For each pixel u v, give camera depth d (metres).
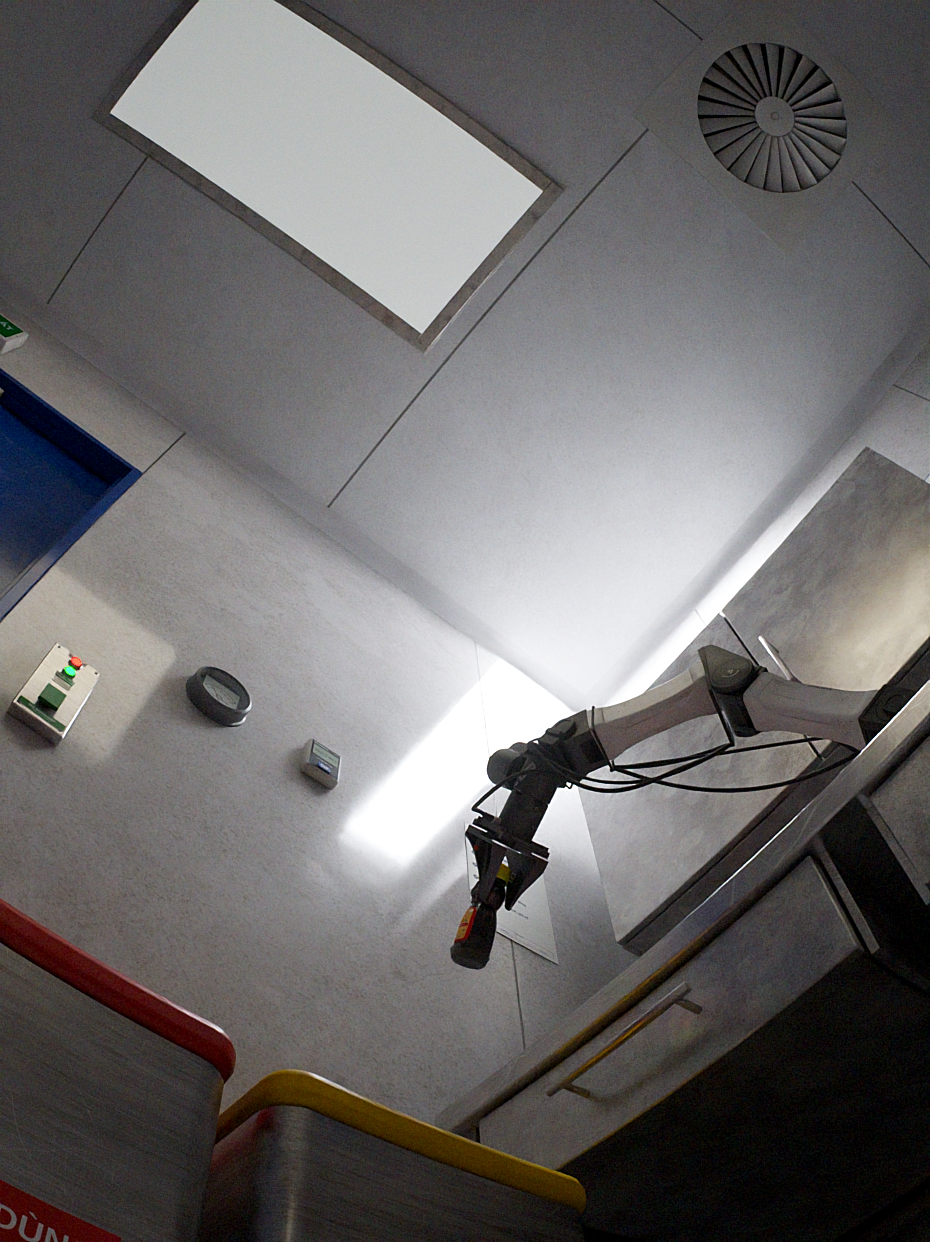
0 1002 0.475
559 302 2.517
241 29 2.149
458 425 2.645
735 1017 0.808
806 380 2.623
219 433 2.618
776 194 2.395
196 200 2.350
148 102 2.215
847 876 0.855
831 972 0.753
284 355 2.542
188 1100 0.516
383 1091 1.136
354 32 2.182
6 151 2.236
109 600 1.634
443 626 2.764
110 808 1.225
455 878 1.710
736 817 1.585
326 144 2.303
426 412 2.626
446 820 1.865
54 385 2.175
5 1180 0.379
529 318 2.532
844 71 2.237
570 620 2.896
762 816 1.543
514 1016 1.471
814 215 2.419
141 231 2.373
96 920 1.046
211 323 2.493
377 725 1.990
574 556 2.815
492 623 2.889
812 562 1.854
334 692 1.974
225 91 2.221
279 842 1.440
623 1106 0.845
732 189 2.390
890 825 0.798
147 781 1.329
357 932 1.389
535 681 2.934
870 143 2.327
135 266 2.412
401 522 2.751
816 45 2.206
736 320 2.548
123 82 2.181
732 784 1.652
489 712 2.480
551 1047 0.985
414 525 2.756
